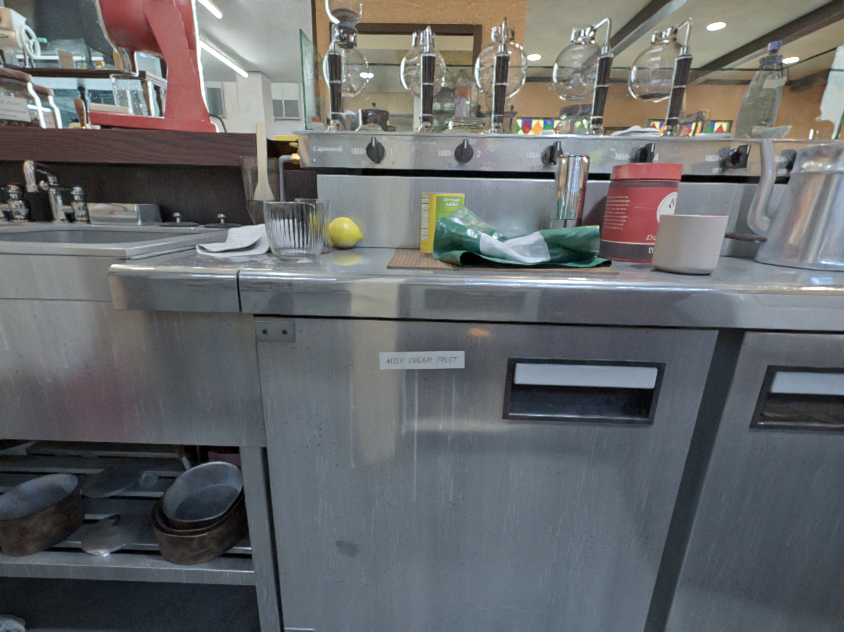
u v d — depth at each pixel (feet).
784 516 1.993
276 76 20.277
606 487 1.973
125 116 2.979
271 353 1.815
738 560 2.079
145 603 2.916
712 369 1.921
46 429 2.040
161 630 2.738
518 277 1.647
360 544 2.118
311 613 2.270
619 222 2.151
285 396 1.876
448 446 1.931
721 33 13.214
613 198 2.172
